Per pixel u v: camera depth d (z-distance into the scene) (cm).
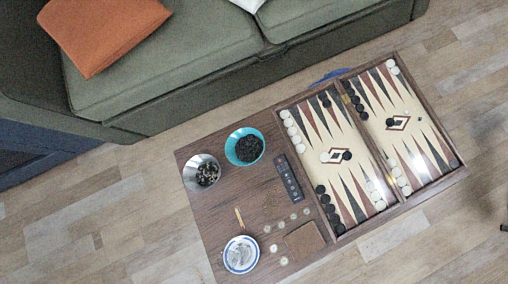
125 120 100.0
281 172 77.8
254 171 79.2
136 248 111.1
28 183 117.0
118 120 95.1
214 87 109.2
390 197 77.4
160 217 114.9
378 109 84.8
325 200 76.0
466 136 128.9
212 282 108.6
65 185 117.3
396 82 87.6
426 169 79.9
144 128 110.0
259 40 95.8
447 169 80.1
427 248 114.6
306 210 76.4
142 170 120.2
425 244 115.0
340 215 75.7
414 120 84.1
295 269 72.3
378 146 81.4
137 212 115.2
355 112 81.5
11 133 87.3
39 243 110.3
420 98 84.2
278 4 93.8
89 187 117.4
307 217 76.1
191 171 75.9
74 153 112.8
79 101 82.9
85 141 109.8
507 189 122.4
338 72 129.1
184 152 80.2
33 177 117.8
